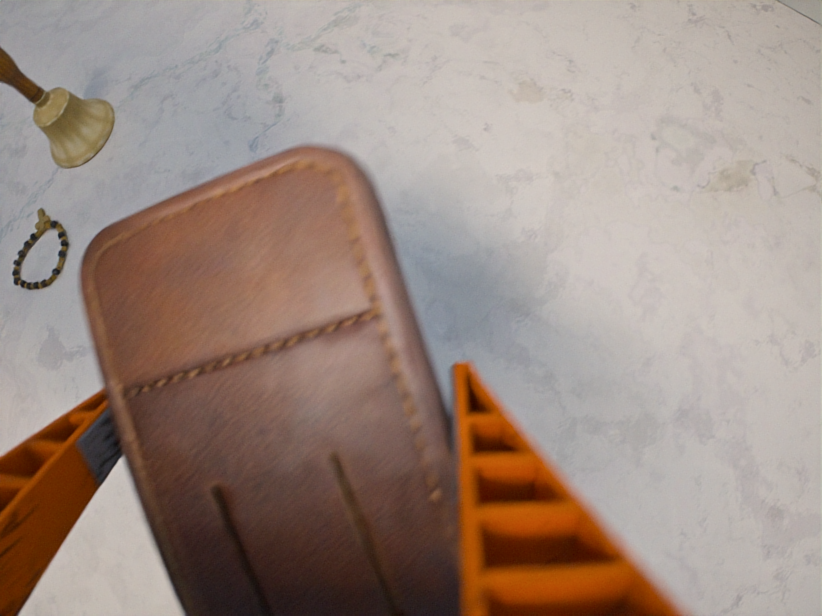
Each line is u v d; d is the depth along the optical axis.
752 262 0.332
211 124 0.400
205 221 0.107
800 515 0.287
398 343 0.103
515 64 0.387
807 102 0.358
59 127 0.370
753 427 0.306
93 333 0.110
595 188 0.355
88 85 0.431
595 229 0.348
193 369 0.107
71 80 0.437
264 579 0.106
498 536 0.077
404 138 0.379
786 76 0.366
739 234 0.338
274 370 0.105
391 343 0.103
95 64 0.438
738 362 0.317
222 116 0.401
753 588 0.280
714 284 0.331
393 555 0.103
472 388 0.114
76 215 0.394
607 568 0.063
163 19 0.441
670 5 0.392
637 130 0.364
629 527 0.300
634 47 0.382
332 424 0.104
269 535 0.106
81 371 0.360
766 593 0.278
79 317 0.371
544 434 0.320
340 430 0.104
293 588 0.106
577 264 0.344
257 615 0.106
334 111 0.390
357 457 0.104
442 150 0.373
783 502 0.291
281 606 0.106
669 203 0.348
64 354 0.365
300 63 0.406
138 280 0.108
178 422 0.108
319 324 0.104
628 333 0.329
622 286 0.337
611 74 0.378
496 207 0.359
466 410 0.102
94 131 0.398
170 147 0.399
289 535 0.105
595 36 0.388
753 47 0.375
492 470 0.087
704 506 0.298
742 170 0.349
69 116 0.372
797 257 0.329
